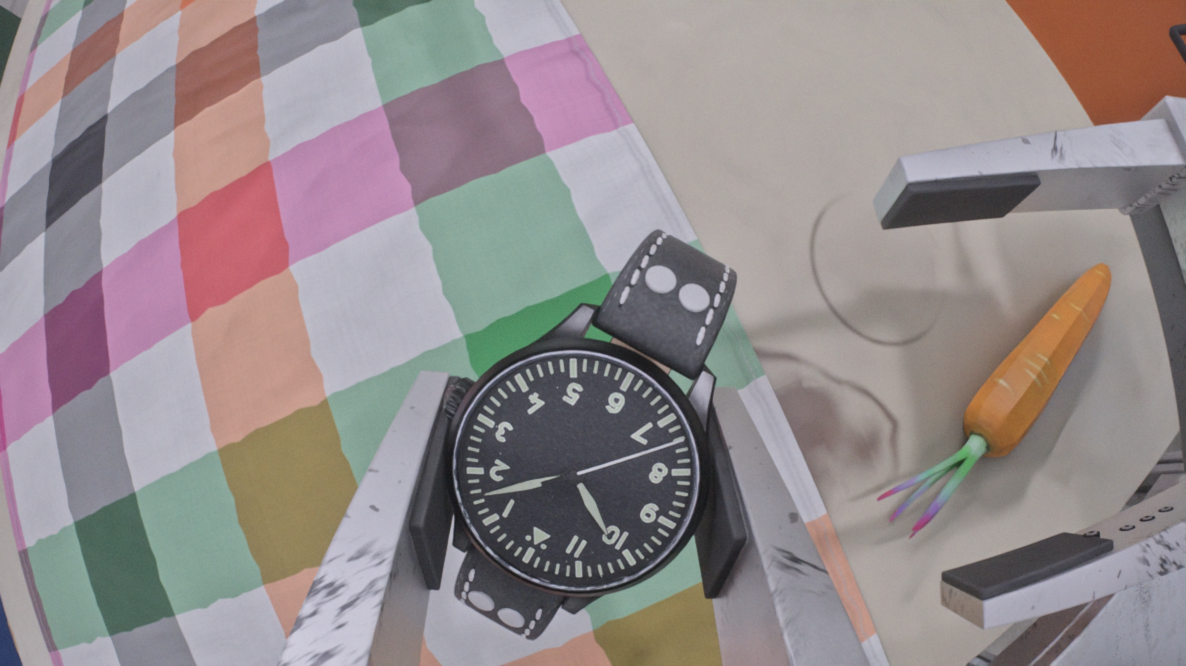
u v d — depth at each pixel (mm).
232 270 190
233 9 220
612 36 221
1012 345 203
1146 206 88
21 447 165
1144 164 70
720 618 75
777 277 202
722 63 221
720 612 75
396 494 65
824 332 198
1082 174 76
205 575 165
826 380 195
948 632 176
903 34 236
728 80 219
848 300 201
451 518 84
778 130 215
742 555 69
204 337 184
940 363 199
